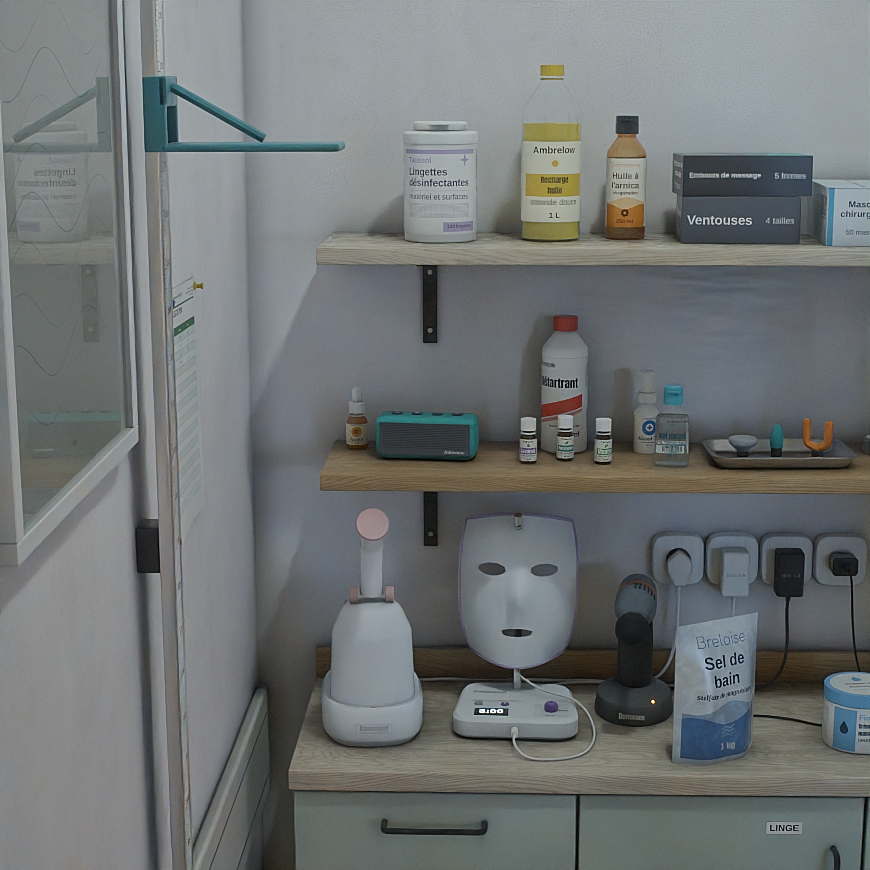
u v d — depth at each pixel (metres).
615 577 2.666
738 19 2.477
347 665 2.399
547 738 2.429
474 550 2.521
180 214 2.026
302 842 2.361
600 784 2.318
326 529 2.666
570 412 2.518
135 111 1.770
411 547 2.668
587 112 2.514
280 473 2.650
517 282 2.572
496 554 2.492
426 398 2.616
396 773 2.326
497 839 2.349
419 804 2.342
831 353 2.577
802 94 2.497
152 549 1.785
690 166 2.371
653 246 2.347
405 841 2.355
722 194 2.381
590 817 2.337
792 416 2.600
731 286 2.561
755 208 2.370
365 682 2.396
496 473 2.411
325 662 2.684
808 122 2.505
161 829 1.930
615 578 2.666
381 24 2.498
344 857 2.363
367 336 2.598
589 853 2.348
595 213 2.546
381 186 2.549
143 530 1.781
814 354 2.579
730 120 2.509
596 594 2.673
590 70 2.501
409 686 2.428
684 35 2.485
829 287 2.556
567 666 2.671
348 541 2.669
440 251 2.332
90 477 1.495
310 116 2.531
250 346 2.609
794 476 2.390
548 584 2.493
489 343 2.594
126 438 1.640
